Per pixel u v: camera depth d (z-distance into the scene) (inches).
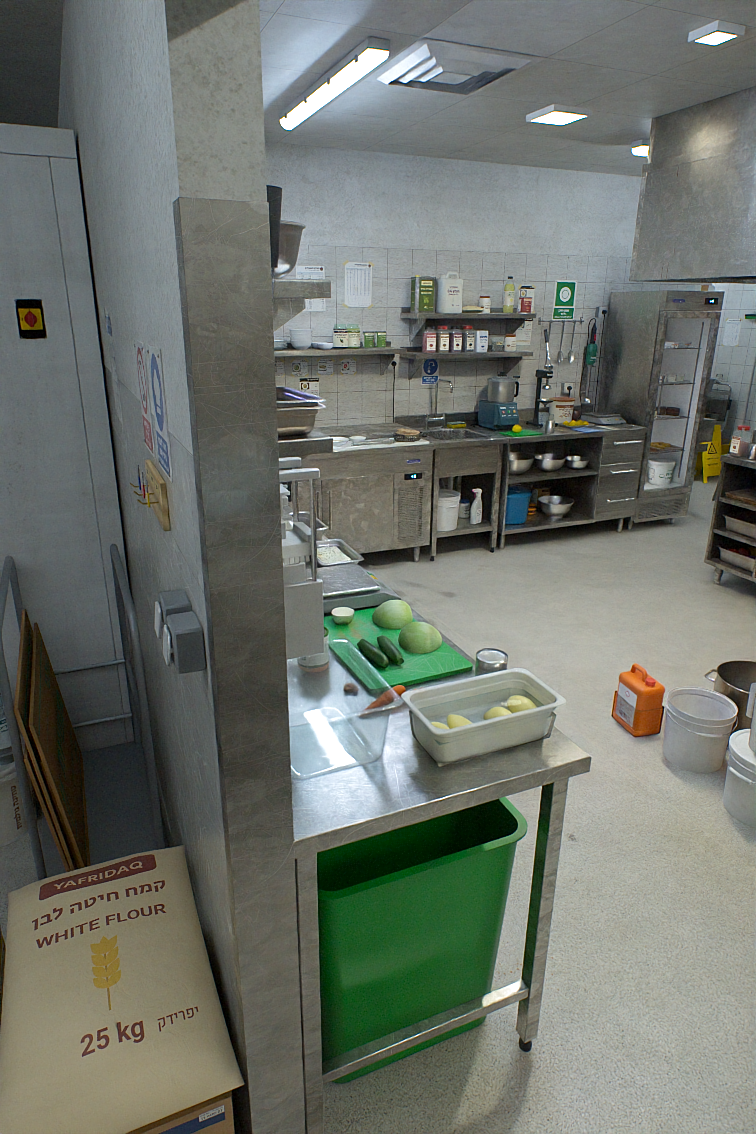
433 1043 70.99
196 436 34.54
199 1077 49.69
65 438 95.29
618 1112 65.39
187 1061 49.97
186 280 31.88
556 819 60.63
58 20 83.46
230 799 41.77
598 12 100.36
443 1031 64.21
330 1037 65.01
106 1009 51.62
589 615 171.92
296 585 52.17
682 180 149.35
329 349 192.14
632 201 225.10
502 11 100.15
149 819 95.47
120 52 41.89
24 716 76.02
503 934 83.99
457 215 204.02
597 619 169.71
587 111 148.14
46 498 96.76
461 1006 65.57
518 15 101.49
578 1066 69.36
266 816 43.20
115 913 59.36
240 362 33.96
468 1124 64.38
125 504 93.54
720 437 305.73
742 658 150.94
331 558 98.76
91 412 95.56
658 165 154.35
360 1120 64.66
